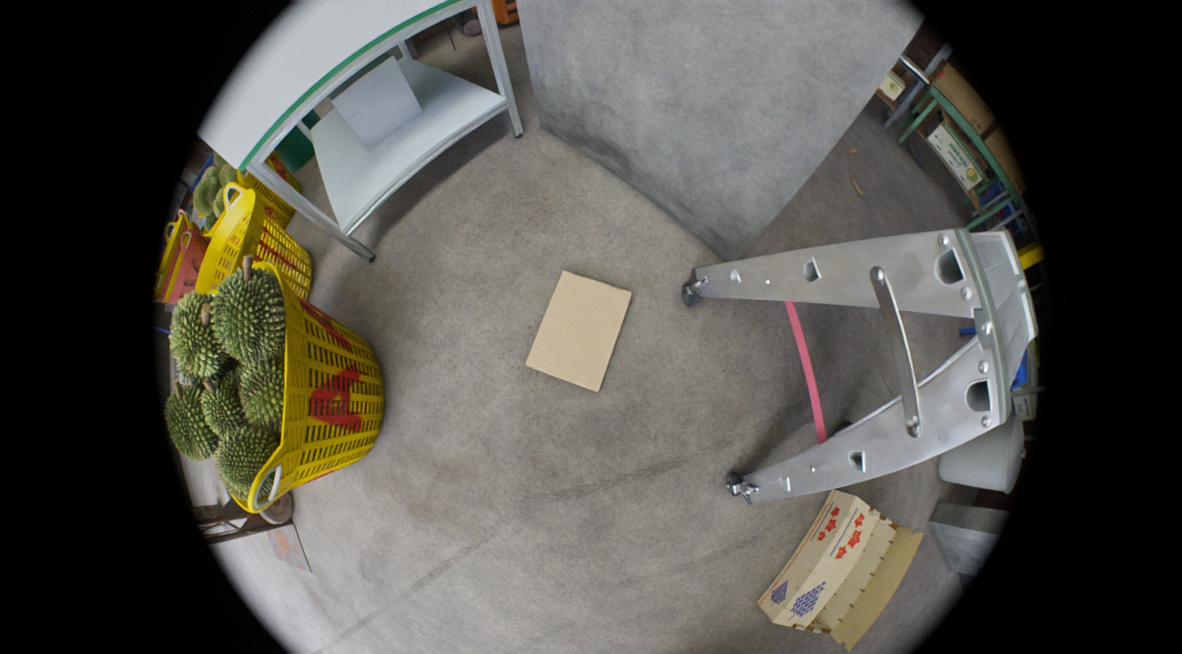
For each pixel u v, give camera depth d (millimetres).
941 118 833
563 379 850
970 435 126
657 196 964
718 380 860
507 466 797
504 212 1005
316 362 511
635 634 643
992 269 143
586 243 970
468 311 912
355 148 859
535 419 833
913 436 211
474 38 1481
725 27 336
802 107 372
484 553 721
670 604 676
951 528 492
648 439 819
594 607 677
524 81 1239
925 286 189
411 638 583
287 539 629
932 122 986
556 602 680
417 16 390
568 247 966
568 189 1028
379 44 390
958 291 145
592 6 451
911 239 195
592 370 840
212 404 247
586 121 890
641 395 851
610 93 705
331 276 955
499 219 997
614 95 702
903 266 216
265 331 336
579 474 794
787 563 689
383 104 725
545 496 776
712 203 791
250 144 272
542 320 905
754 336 894
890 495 723
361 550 682
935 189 1194
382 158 823
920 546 619
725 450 808
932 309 184
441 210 1015
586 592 693
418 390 847
